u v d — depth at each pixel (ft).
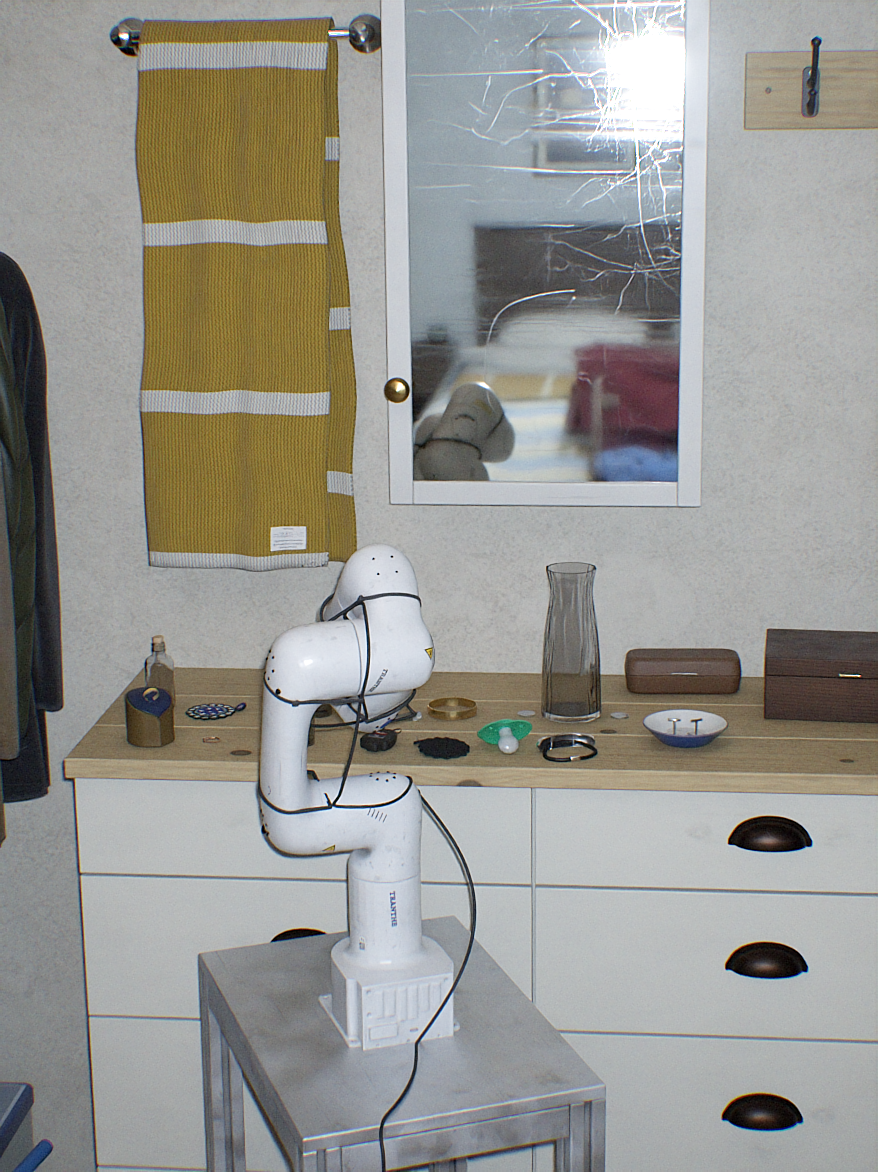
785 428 9.224
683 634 9.501
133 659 9.795
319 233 8.932
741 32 8.832
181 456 9.228
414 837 7.258
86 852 8.631
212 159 8.887
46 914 10.163
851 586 9.369
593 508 9.399
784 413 9.209
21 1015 10.311
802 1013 8.489
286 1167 8.897
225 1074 8.097
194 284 9.032
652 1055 8.601
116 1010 8.795
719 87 8.896
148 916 8.674
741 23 8.823
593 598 9.501
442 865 8.487
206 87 8.816
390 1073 7.057
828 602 9.397
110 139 9.208
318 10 8.983
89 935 8.722
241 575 9.641
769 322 9.118
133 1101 8.893
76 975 10.228
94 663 9.819
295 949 8.077
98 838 8.610
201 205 8.941
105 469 9.581
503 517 9.450
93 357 9.458
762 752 8.431
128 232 9.302
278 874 8.569
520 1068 7.082
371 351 9.324
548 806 8.380
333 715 8.992
